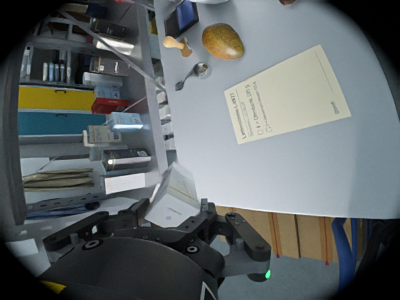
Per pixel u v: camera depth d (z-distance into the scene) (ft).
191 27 1.604
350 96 0.837
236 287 5.322
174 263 0.211
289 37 1.011
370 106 0.780
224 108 1.420
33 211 2.070
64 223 1.244
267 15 1.084
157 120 1.905
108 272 0.167
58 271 0.166
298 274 3.912
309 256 2.657
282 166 1.131
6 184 1.065
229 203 1.460
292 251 2.812
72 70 7.562
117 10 2.407
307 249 2.682
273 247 3.054
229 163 1.428
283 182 1.133
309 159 1.013
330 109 0.911
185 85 1.729
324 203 0.965
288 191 1.113
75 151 7.258
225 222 0.474
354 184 0.856
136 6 1.963
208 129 1.560
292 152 1.080
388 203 0.743
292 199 1.098
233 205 1.432
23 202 2.012
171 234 0.346
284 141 1.109
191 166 1.762
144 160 1.890
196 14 1.505
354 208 0.857
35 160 4.970
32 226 1.110
